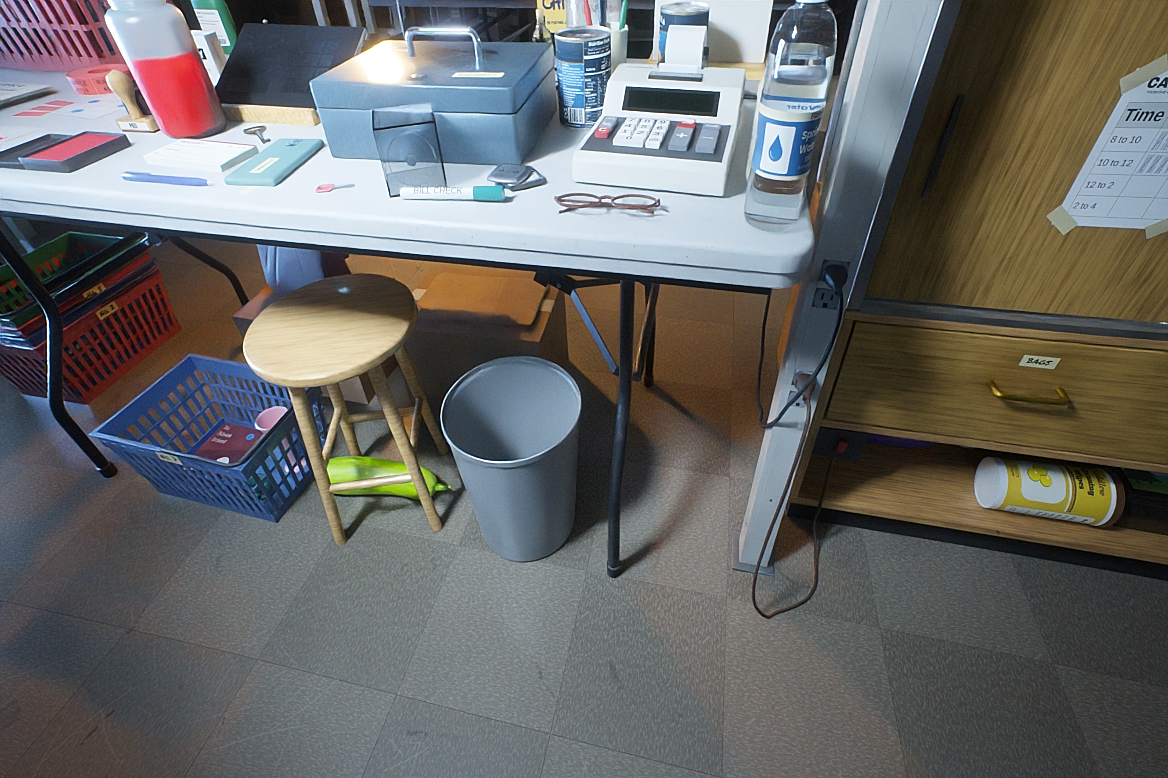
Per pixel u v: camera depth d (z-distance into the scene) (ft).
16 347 4.724
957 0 2.044
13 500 4.419
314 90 2.426
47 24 3.614
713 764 2.991
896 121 2.032
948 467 3.934
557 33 2.696
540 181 2.308
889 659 3.360
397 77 2.425
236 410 4.806
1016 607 3.575
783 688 3.257
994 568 3.771
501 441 4.146
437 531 4.094
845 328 2.936
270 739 3.138
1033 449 3.137
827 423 3.344
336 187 2.352
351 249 2.474
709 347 5.572
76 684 3.396
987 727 3.092
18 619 3.708
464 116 2.375
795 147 1.781
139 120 2.886
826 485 3.665
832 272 2.362
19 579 3.919
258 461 3.846
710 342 5.629
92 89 3.418
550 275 3.548
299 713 3.230
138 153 2.708
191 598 3.769
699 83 2.517
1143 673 3.286
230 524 4.192
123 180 2.468
